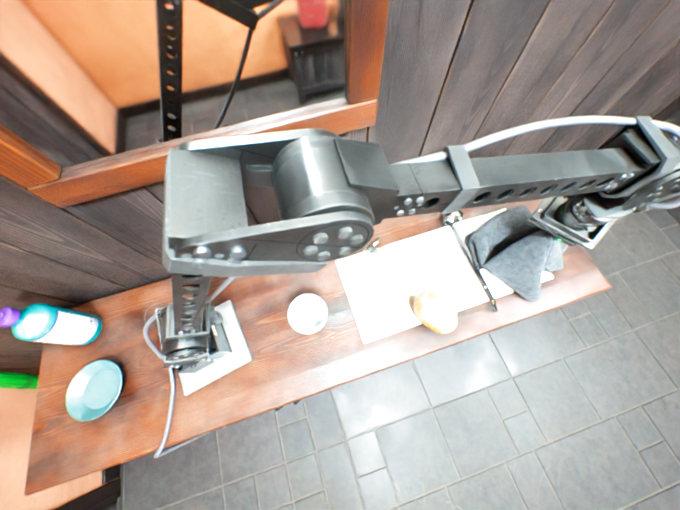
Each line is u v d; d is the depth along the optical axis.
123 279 0.620
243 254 0.164
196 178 0.169
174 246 0.153
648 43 0.470
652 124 0.275
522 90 0.478
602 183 0.283
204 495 1.180
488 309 0.606
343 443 1.241
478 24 0.346
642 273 1.521
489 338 1.407
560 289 0.618
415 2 0.301
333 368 0.567
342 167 0.179
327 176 0.171
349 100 0.360
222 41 0.267
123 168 0.343
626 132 0.281
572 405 1.270
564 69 0.467
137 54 0.255
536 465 1.182
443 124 0.492
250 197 0.505
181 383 0.565
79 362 0.589
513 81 0.452
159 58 0.263
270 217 0.583
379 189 0.184
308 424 1.279
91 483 1.096
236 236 0.150
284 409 1.306
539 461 1.190
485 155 0.631
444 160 0.224
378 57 0.319
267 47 0.283
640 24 0.427
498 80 0.439
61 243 0.459
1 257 0.444
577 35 0.409
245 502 1.165
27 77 0.244
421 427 1.256
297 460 1.221
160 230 0.508
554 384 1.309
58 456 0.518
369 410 1.292
